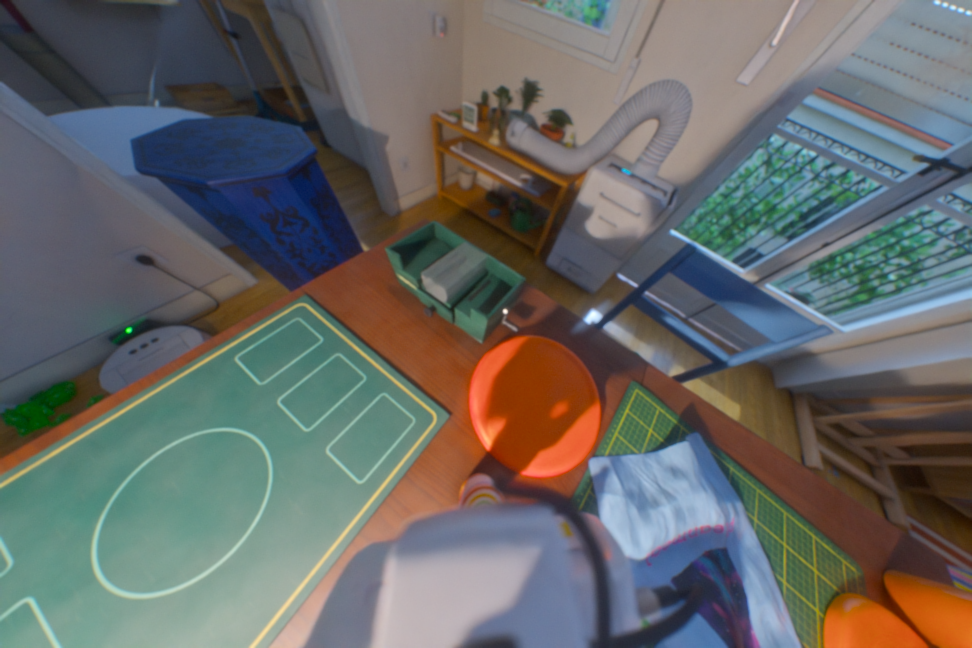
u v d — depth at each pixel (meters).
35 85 1.309
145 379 0.246
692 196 1.105
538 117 1.284
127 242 0.703
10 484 0.184
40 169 0.527
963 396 0.896
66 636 0.153
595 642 0.077
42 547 0.171
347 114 1.400
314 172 0.636
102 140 0.875
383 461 0.251
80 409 0.719
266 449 0.235
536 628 0.057
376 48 0.937
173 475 0.209
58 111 1.403
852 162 0.768
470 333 0.352
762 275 1.149
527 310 0.411
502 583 0.062
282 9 1.113
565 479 0.280
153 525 0.190
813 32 0.667
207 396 0.248
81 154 0.557
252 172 0.504
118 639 0.157
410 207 1.635
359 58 0.912
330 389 0.278
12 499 0.180
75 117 0.917
